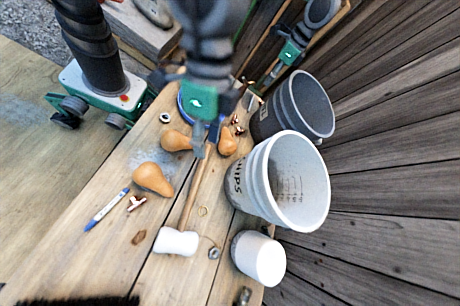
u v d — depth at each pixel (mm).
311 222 345
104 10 977
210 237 439
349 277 373
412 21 567
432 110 392
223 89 194
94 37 495
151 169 345
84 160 923
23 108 844
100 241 320
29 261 268
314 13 349
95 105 770
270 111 499
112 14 995
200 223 434
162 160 422
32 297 260
